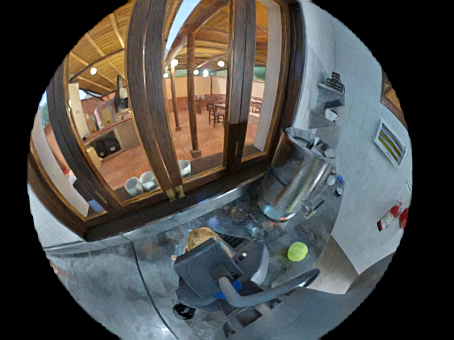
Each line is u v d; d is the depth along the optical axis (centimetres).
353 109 44.7
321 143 34.3
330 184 66.9
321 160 23.2
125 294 14.9
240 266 10.4
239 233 46.6
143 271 28.0
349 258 54.5
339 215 91.3
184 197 53.5
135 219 41.2
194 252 7.0
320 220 46.8
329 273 57.1
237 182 62.1
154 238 41.3
